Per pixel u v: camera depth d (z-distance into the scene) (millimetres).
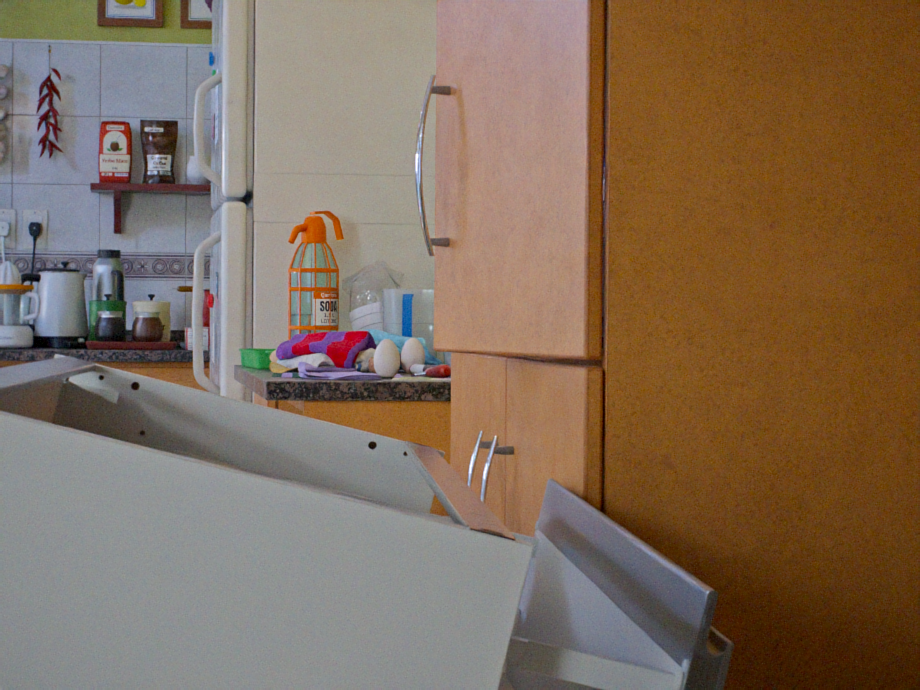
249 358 3904
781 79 1903
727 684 1904
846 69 1913
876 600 1925
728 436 1901
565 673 1200
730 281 1899
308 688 1158
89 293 6123
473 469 2312
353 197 4217
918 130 1924
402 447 1943
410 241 4237
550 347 1954
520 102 2024
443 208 2221
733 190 1898
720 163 1896
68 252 6112
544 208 1968
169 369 5592
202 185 6020
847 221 1915
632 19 1881
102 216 6126
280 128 4192
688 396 1894
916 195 1925
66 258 6111
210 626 1154
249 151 4195
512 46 2043
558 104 1938
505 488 2279
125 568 1150
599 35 1881
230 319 4183
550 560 1820
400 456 1943
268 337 4195
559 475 1989
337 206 4212
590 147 1880
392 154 4228
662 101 1886
